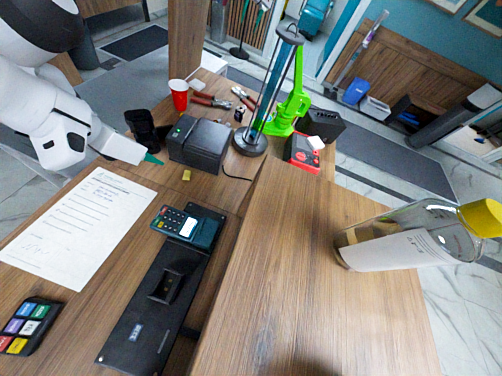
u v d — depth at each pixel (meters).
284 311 0.225
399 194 2.073
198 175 0.641
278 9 2.424
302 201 0.323
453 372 1.229
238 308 0.213
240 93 0.974
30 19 0.204
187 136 0.571
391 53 2.446
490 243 2.067
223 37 2.747
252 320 0.211
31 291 0.384
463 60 2.300
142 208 0.532
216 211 0.591
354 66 2.682
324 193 0.347
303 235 0.288
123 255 0.461
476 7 1.939
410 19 2.158
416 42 2.296
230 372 0.183
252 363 0.192
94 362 0.349
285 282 0.243
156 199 0.557
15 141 0.633
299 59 0.611
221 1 2.512
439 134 2.463
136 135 0.576
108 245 0.462
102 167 0.562
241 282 0.229
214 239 0.504
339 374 0.207
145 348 0.377
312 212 0.316
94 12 1.862
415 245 0.176
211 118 0.811
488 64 2.263
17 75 0.220
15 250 0.410
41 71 0.518
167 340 0.392
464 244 0.184
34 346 0.340
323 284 0.256
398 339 0.245
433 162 2.686
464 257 0.176
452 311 1.472
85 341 0.369
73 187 0.510
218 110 0.852
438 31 2.168
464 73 2.382
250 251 0.252
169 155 0.611
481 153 3.394
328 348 0.218
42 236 0.436
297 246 0.275
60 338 0.362
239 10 2.563
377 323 0.249
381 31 2.300
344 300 0.252
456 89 2.545
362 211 0.350
